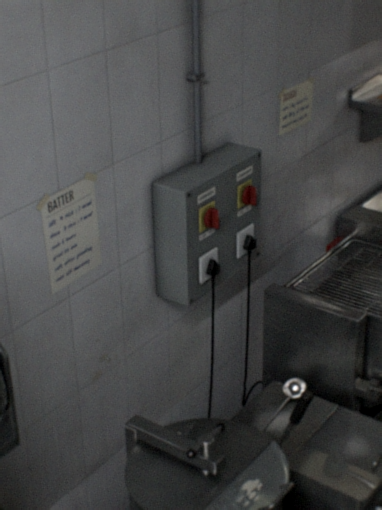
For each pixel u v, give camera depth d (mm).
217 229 2656
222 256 2718
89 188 2331
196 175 2573
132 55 2336
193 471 2380
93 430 2617
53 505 2553
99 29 2213
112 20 2242
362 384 2931
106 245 2448
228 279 3019
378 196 3761
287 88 3014
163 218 2559
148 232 2588
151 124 2473
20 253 2188
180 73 2520
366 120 3513
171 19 2428
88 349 2501
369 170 3716
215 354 3076
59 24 2100
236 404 3293
